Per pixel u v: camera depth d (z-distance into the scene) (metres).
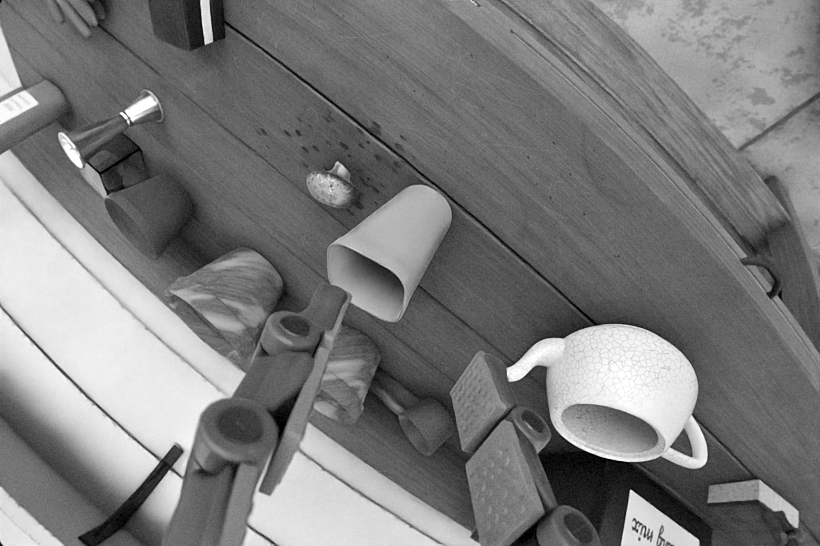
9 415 0.453
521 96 0.225
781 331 0.237
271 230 0.483
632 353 0.262
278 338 0.099
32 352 0.500
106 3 0.338
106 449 0.501
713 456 0.358
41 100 0.510
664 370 0.252
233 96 0.347
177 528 0.053
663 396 0.247
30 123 0.502
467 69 0.230
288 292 0.584
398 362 0.560
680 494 0.443
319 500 0.612
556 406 0.292
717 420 0.321
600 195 0.243
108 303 0.590
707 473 0.384
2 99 0.599
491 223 0.305
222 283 0.484
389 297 0.297
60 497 0.382
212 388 0.614
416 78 0.250
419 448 0.581
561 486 0.459
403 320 0.472
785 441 0.291
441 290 0.395
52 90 0.526
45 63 0.504
